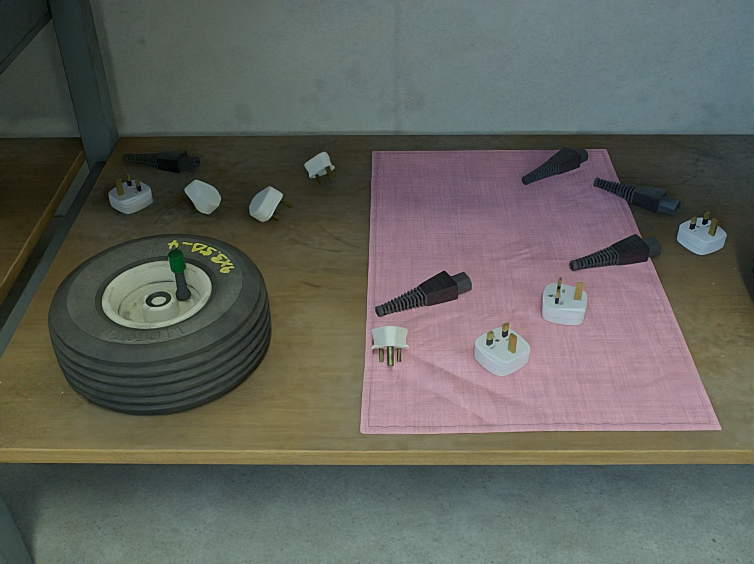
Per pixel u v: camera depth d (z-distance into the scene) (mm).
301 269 1041
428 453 806
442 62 1302
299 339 937
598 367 893
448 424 831
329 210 1148
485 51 1290
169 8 1254
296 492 1102
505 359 875
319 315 970
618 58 1294
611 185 1161
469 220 1122
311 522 1064
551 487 1104
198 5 1251
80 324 829
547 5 1245
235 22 1266
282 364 905
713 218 1043
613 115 1352
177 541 1043
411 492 1100
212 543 1041
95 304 866
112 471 1133
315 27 1270
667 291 998
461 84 1323
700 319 956
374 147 1289
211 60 1304
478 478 1118
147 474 1128
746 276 1020
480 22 1262
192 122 1369
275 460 815
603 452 803
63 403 861
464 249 1068
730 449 802
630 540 1037
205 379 825
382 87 1328
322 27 1270
